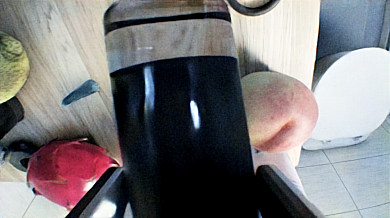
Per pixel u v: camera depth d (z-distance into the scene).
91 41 0.197
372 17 0.968
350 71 0.677
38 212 0.512
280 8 0.177
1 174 0.347
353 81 0.699
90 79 0.222
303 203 0.065
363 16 0.969
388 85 0.705
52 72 0.217
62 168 0.214
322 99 0.751
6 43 0.159
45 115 0.254
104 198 0.071
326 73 0.696
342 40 1.052
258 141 0.181
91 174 0.225
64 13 0.180
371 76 0.684
